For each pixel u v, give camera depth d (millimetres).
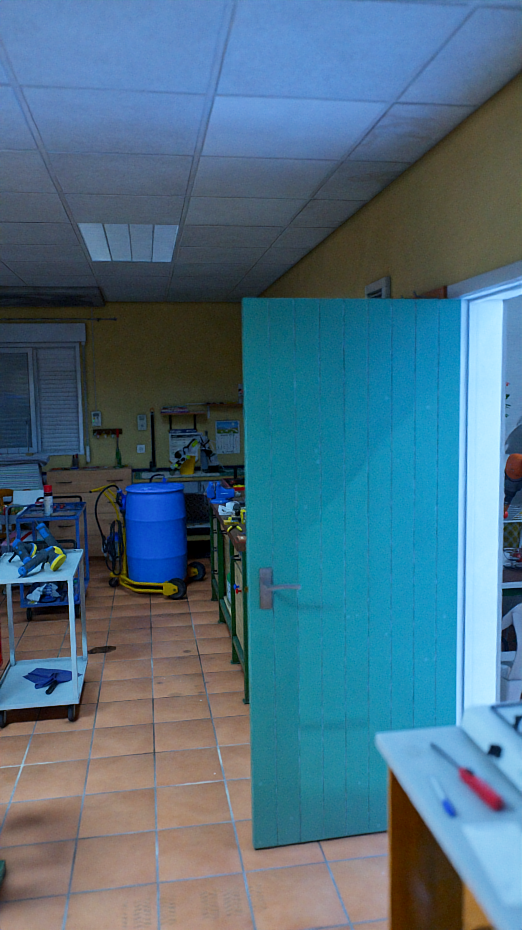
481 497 2734
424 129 2601
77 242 4433
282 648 2600
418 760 1602
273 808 2657
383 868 2555
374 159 2930
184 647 4785
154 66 2059
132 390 7467
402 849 1752
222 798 3008
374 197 3522
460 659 2791
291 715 2633
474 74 2152
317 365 2516
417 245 2998
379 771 2725
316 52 1992
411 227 3057
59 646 4850
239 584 4190
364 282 3725
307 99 2319
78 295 6473
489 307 2660
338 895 2425
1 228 4027
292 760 2652
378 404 2574
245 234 4290
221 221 3950
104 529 7174
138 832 2791
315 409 2531
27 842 2740
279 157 2882
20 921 2333
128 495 6012
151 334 7438
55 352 7387
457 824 1366
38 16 1778
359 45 1956
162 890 2463
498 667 2820
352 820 2724
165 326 7452
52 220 3861
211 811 2917
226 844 2704
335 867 2564
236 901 2403
